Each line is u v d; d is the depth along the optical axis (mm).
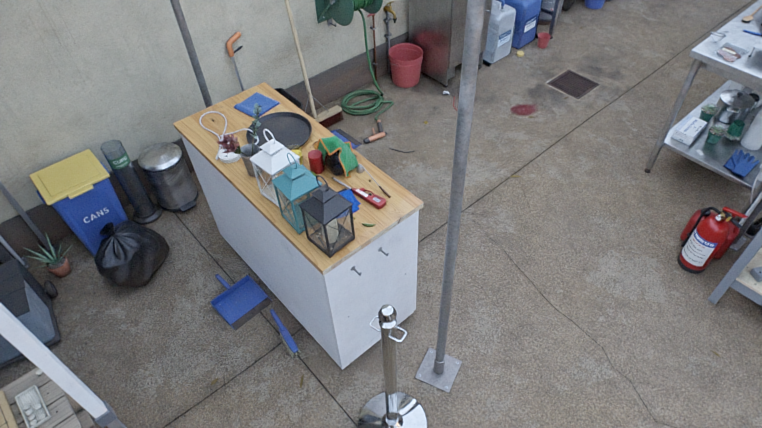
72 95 2775
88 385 2541
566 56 4507
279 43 3481
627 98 4088
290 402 2476
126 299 2873
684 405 2451
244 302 2849
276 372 2578
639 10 5053
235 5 3123
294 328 2743
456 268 2996
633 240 3124
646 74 4311
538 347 2657
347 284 2099
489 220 3241
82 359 2634
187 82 3184
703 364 2588
